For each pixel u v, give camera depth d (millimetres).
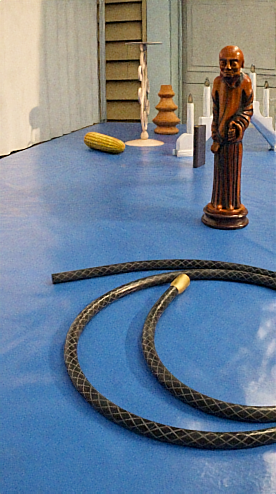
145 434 267
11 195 830
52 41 1418
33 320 412
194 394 296
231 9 1950
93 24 1766
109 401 291
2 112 1203
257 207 738
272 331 386
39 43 1341
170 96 1511
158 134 1559
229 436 254
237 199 638
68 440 268
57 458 251
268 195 808
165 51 1922
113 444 265
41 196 817
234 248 572
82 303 443
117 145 1173
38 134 1441
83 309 412
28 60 1301
